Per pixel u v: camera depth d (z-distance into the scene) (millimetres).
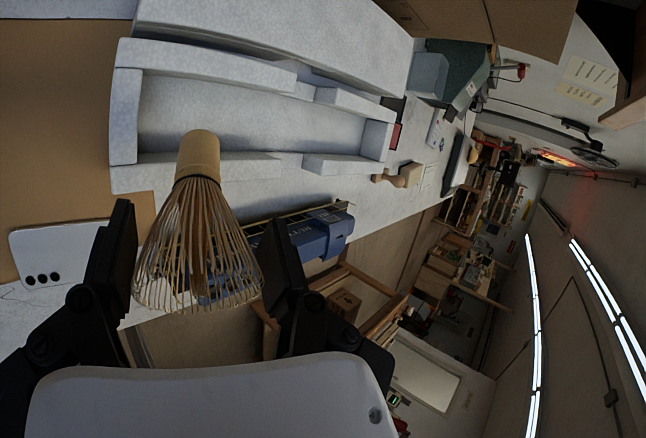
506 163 4093
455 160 1062
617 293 1159
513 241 8194
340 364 64
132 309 241
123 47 108
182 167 122
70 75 113
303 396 52
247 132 276
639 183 1250
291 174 384
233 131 262
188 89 202
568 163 3005
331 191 482
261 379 51
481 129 3671
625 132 774
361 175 544
